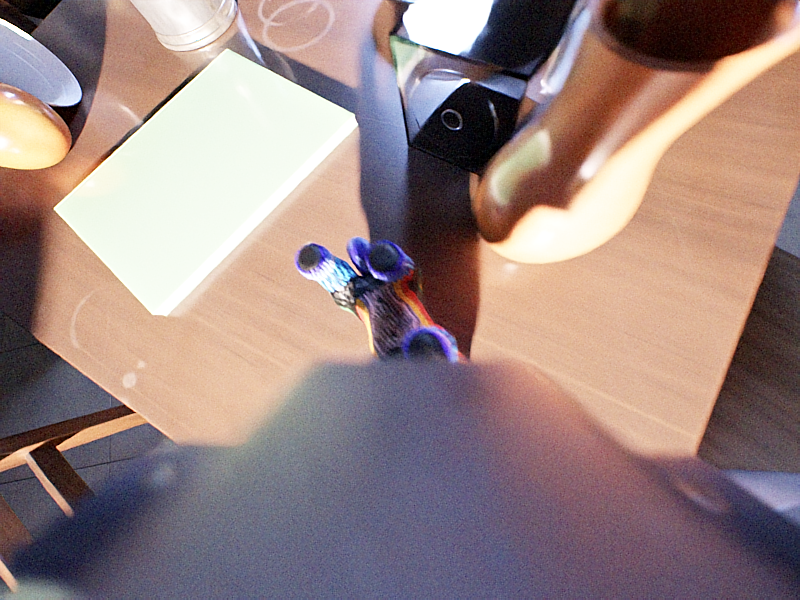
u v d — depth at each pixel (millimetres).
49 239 236
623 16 54
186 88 241
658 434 136
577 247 116
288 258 194
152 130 234
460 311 166
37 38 319
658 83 56
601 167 82
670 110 61
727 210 156
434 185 189
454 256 175
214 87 234
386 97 215
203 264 193
